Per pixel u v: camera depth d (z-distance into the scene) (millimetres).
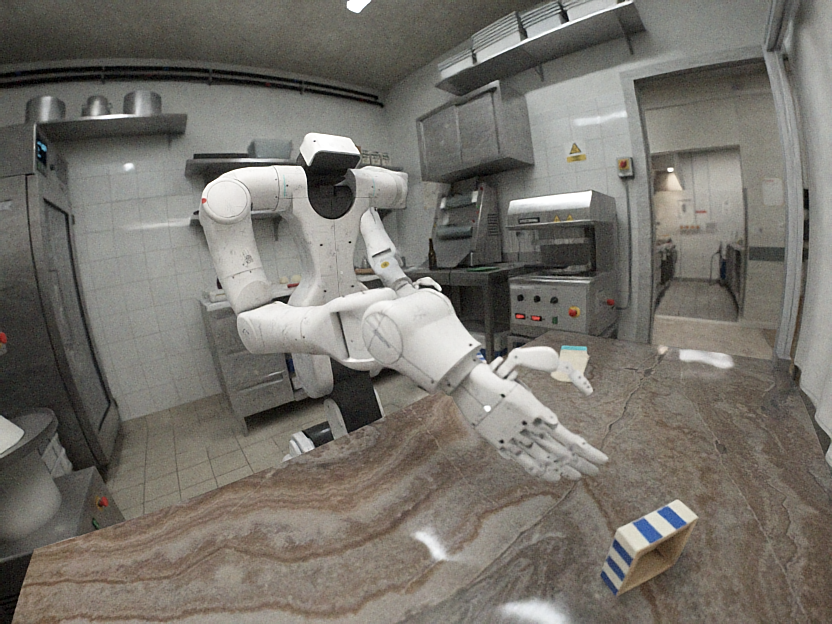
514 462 471
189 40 1535
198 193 2025
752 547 205
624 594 218
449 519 371
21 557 363
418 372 320
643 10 1185
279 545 332
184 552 299
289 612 239
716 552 221
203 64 1836
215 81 1903
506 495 401
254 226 2354
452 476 458
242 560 302
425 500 411
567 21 1413
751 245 2436
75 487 670
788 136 442
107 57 1340
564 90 1734
